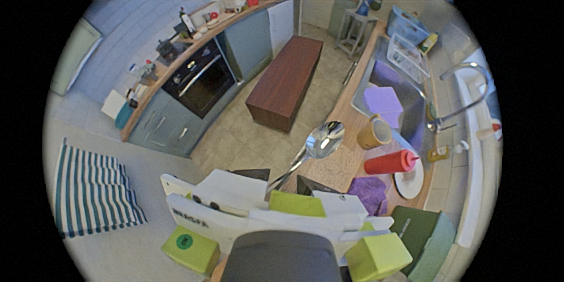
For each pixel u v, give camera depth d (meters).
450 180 0.182
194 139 1.269
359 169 0.338
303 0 1.537
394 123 0.477
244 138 1.388
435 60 0.357
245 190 0.072
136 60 0.597
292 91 0.927
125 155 0.491
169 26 0.646
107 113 0.443
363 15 0.892
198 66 0.791
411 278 0.085
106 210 0.166
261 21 0.950
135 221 0.267
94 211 0.124
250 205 0.060
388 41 0.506
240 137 1.397
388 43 0.504
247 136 1.391
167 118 0.839
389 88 0.499
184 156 1.256
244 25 0.855
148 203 0.423
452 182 0.170
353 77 0.431
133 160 0.535
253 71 1.428
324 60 1.609
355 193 0.307
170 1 0.470
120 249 0.152
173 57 0.620
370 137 0.288
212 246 0.051
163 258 0.262
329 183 0.336
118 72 0.504
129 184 0.368
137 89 0.584
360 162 0.343
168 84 0.668
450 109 0.244
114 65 0.440
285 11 1.021
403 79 0.419
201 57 0.758
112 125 0.502
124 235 0.202
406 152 0.187
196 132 1.244
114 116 0.497
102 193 0.188
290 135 1.342
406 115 0.492
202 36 0.684
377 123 0.301
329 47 1.699
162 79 0.607
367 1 0.710
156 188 0.556
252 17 0.835
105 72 0.395
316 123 1.347
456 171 0.166
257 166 1.291
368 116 0.376
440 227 0.103
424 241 0.117
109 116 0.511
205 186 0.065
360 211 0.066
